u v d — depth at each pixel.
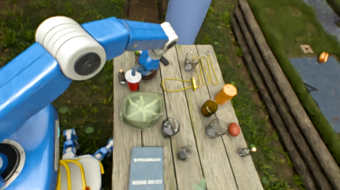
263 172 1.624
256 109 1.950
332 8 3.266
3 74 0.319
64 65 0.321
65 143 1.191
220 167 0.819
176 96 0.960
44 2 2.043
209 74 1.082
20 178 0.438
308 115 1.594
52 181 0.468
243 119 1.856
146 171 0.736
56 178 0.492
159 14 2.287
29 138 0.481
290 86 1.730
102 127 1.533
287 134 1.733
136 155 0.758
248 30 2.212
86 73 0.372
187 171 0.781
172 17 1.898
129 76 0.876
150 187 0.711
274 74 1.828
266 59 1.922
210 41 2.347
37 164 0.458
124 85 0.929
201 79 1.052
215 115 0.955
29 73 0.317
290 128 1.684
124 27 0.405
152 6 2.450
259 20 2.135
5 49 1.713
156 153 0.778
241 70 2.197
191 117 0.915
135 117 0.843
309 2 3.264
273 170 1.652
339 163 1.412
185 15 1.801
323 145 1.475
